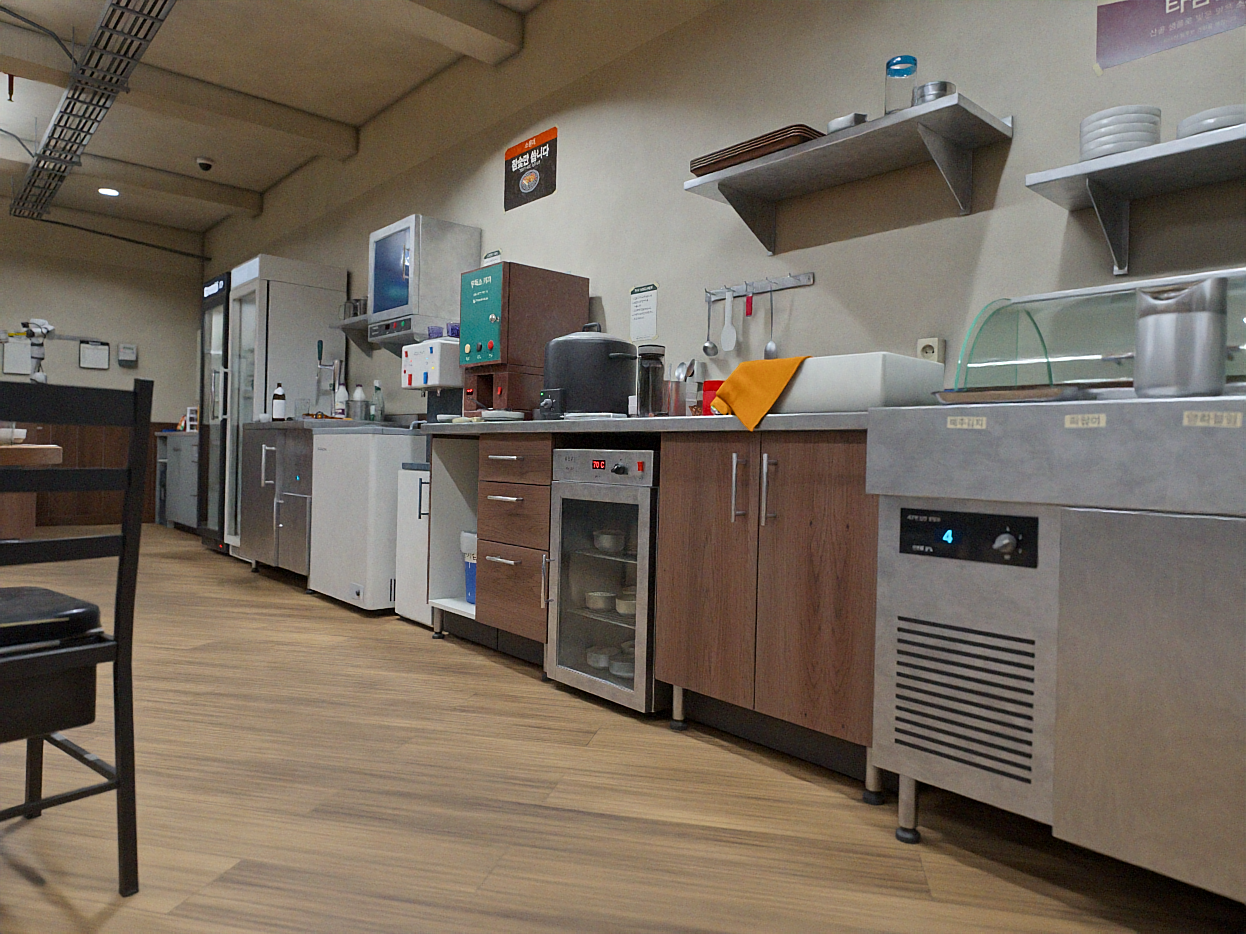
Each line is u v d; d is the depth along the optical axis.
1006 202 2.123
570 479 2.517
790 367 1.900
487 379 3.281
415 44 4.117
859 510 1.765
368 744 2.047
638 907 1.338
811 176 2.430
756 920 1.309
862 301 2.438
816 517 1.847
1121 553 1.270
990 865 1.508
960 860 1.524
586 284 3.328
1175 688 1.213
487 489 2.888
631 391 2.830
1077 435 1.318
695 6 2.977
